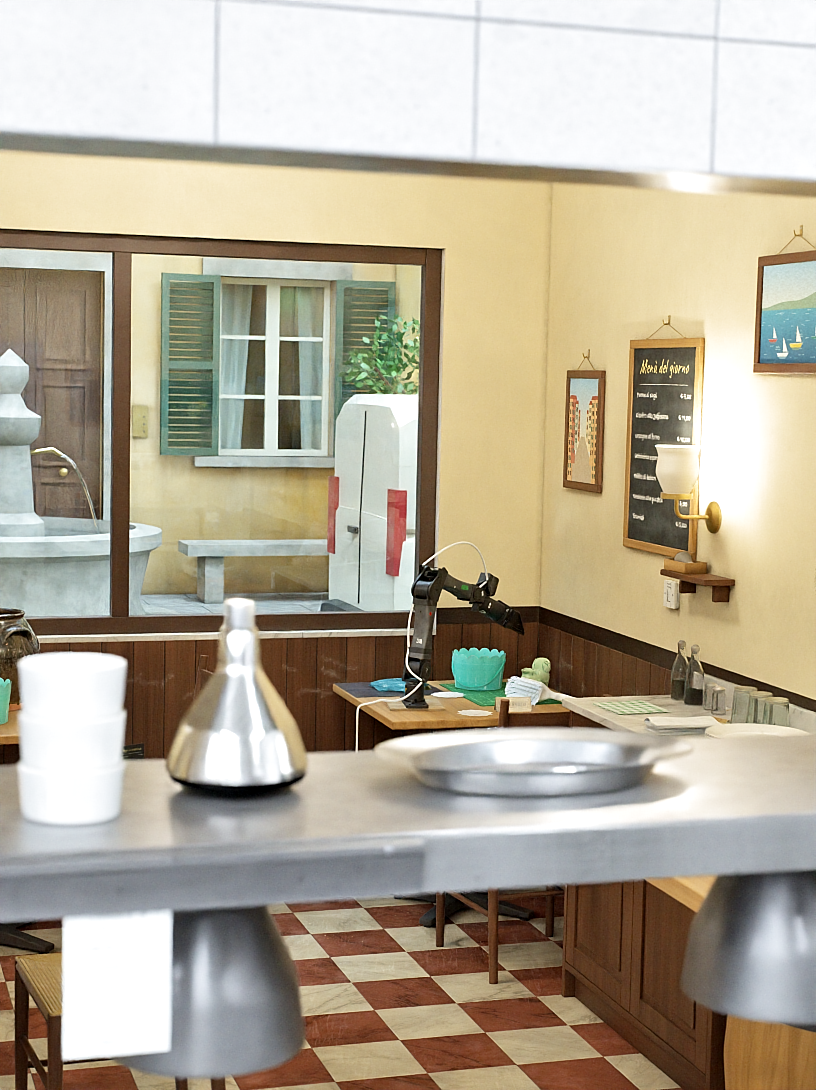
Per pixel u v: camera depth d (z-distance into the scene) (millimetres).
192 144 1372
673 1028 4811
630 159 1473
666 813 1559
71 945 1395
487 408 6747
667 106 1478
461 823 1507
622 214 6136
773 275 5130
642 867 1535
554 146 1453
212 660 6532
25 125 1333
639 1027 5011
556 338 6701
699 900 3915
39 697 1467
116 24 1346
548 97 1448
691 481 5419
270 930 1578
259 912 1573
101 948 1402
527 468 6815
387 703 6179
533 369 6786
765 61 1500
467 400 6722
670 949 4831
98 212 6270
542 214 6739
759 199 5231
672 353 5747
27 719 1473
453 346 6686
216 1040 1521
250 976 1541
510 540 6822
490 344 6727
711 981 1716
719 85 1490
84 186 6248
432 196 6610
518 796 1610
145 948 1412
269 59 1381
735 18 1489
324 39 1392
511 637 6859
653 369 5881
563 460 6643
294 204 6466
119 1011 1410
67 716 1465
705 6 1480
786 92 1508
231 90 1375
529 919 6318
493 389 6747
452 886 1487
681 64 1478
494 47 1431
